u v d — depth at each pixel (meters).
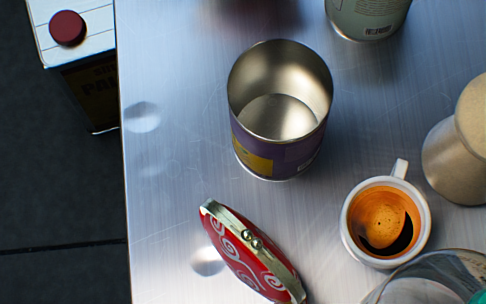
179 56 0.689
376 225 0.604
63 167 1.559
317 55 0.570
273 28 0.694
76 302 1.491
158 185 0.660
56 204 1.540
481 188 0.607
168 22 0.697
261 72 0.624
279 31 0.693
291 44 0.576
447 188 0.625
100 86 1.366
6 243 1.522
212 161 0.664
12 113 1.590
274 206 0.654
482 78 0.547
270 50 0.587
